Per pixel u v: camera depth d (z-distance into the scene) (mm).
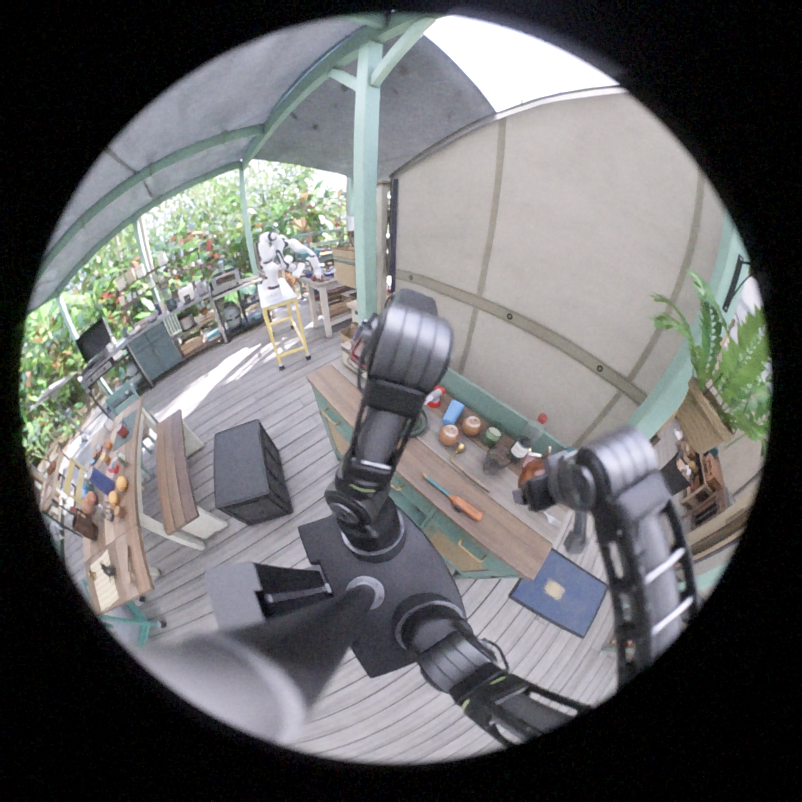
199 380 2279
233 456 1170
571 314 652
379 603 351
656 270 303
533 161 409
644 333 433
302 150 1738
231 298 3601
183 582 695
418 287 1181
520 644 610
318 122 1078
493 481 716
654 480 78
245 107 479
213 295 2387
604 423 693
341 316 2903
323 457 1688
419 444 833
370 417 273
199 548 918
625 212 293
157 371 2094
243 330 3203
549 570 976
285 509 1269
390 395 255
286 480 1514
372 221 948
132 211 806
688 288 222
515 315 840
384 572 415
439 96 632
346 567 418
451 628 237
